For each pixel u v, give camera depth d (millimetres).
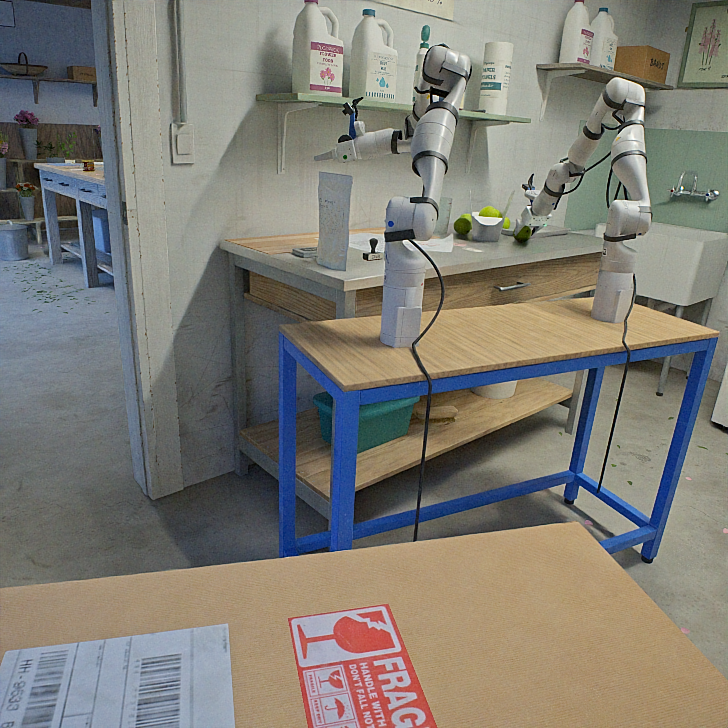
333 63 1867
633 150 1619
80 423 2615
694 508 2232
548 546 767
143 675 551
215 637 599
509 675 574
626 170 1626
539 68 2776
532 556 746
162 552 1854
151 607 632
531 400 2615
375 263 1739
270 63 1911
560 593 686
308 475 1951
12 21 6235
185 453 2156
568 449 2629
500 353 1370
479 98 2594
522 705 543
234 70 1840
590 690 561
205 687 543
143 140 1715
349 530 1288
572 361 1415
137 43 1621
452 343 1419
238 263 1969
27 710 507
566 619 647
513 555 747
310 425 2284
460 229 2333
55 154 6374
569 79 2980
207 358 2097
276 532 1981
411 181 2480
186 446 2150
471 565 725
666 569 1894
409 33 2238
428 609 653
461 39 2419
